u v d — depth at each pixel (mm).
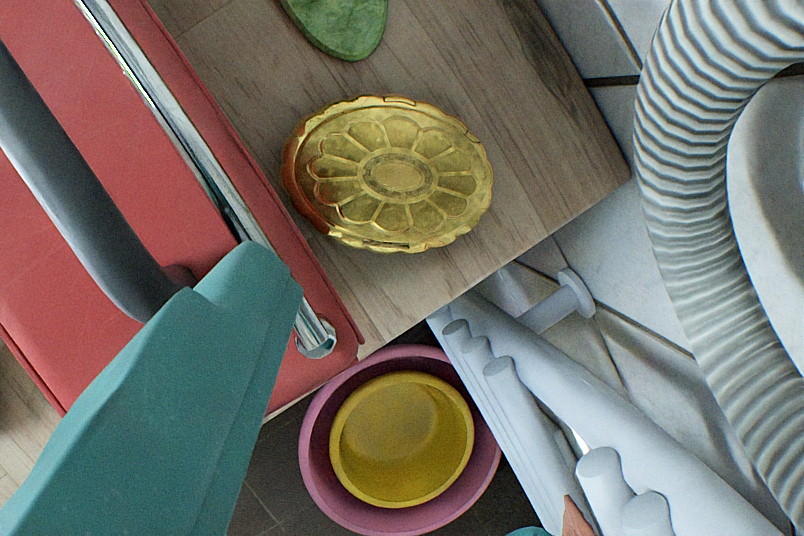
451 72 249
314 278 163
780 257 187
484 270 278
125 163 152
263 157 262
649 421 282
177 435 58
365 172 245
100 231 119
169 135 139
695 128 116
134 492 51
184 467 56
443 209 251
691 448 386
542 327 442
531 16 238
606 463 281
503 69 247
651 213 147
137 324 165
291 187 255
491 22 240
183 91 147
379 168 245
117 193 154
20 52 142
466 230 260
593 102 250
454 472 1109
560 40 246
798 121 142
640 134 134
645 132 131
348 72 250
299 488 1237
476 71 248
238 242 148
